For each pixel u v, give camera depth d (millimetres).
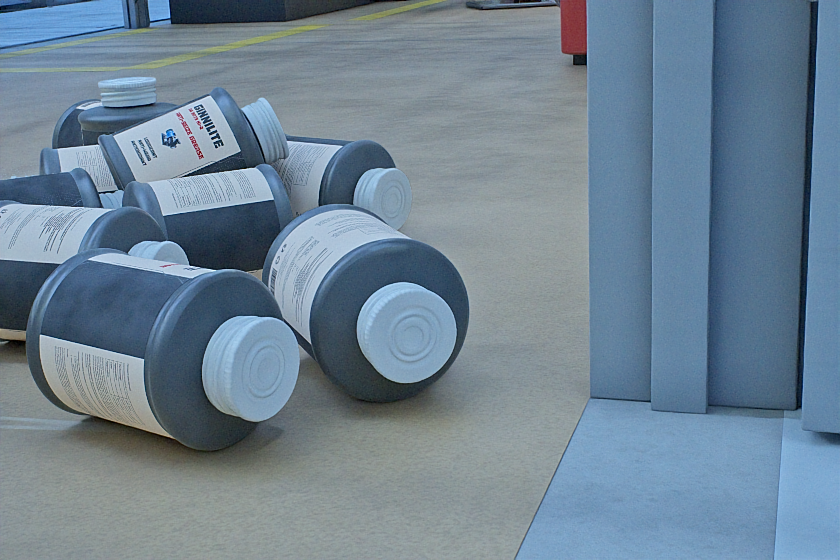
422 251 662
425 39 2805
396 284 651
